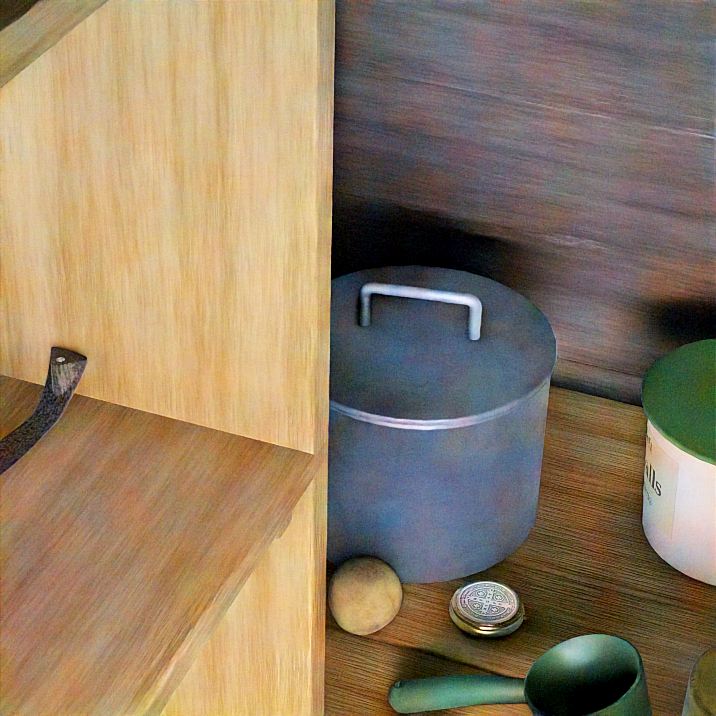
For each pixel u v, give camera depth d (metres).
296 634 1.033
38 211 0.933
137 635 0.840
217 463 0.946
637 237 1.477
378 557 1.319
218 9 0.830
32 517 0.907
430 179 1.519
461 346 1.303
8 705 0.802
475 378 1.275
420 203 1.535
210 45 0.841
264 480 0.935
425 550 1.311
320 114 0.844
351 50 1.480
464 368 1.282
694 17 1.359
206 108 0.861
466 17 1.427
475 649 1.278
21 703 0.803
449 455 1.263
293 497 0.937
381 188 1.541
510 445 1.287
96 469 0.940
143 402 0.979
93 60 0.870
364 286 1.304
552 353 1.309
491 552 1.336
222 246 0.902
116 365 0.971
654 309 1.508
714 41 1.363
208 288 0.920
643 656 1.276
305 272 0.892
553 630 1.296
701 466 1.278
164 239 0.913
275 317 0.914
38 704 0.803
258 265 0.900
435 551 1.312
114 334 0.960
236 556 0.887
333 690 1.243
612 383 1.563
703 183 1.430
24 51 0.568
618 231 1.480
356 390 1.263
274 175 0.868
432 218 1.539
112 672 0.820
